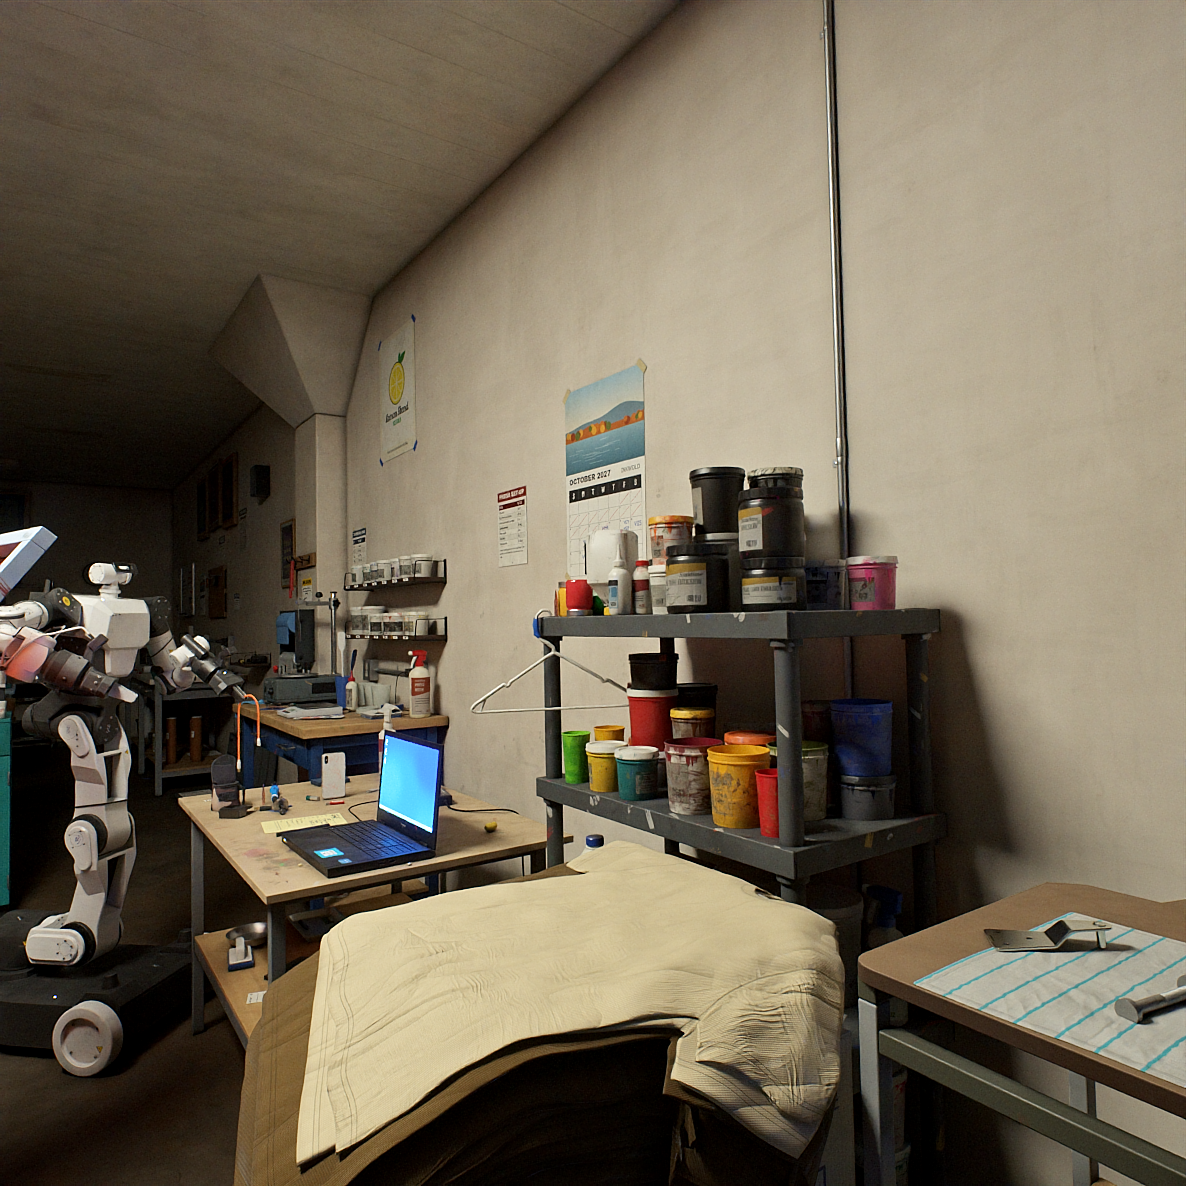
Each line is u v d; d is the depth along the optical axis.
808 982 0.954
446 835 2.149
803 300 1.889
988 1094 0.774
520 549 2.967
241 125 2.765
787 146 1.931
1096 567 1.369
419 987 0.971
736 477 1.670
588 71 2.527
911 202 1.659
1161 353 1.292
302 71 2.501
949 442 1.589
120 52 2.403
